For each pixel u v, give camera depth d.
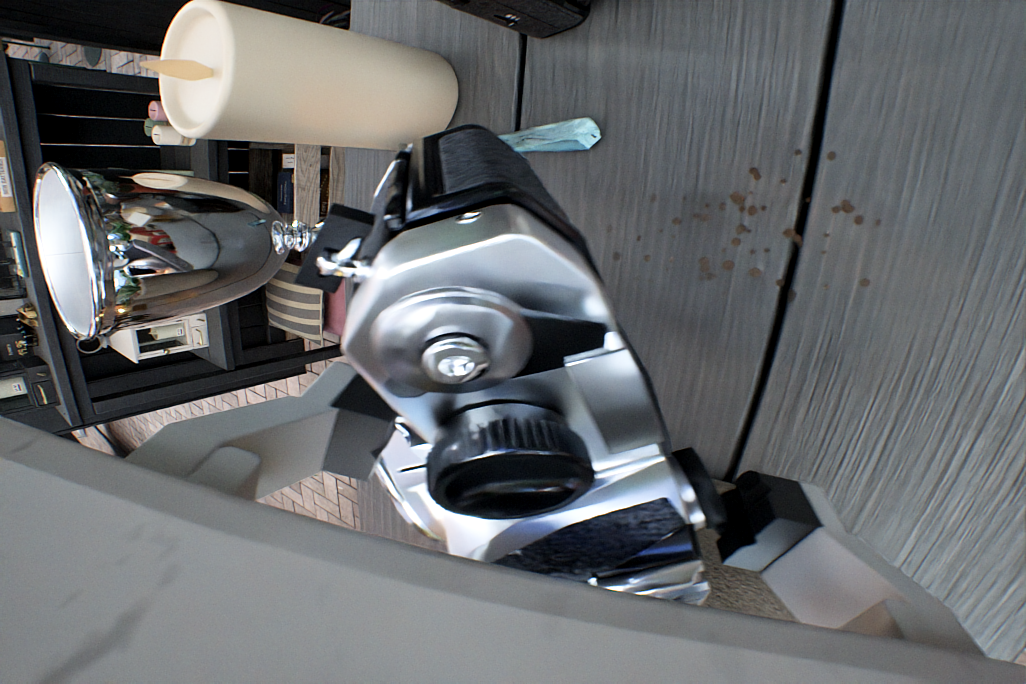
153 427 4.140
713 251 0.212
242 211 0.186
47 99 1.313
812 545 0.086
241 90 0.186
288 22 0.194
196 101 0.211
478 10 0.189
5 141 1.018
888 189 0.167
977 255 0.156
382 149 0.284
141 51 1.436
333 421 0.083
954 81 0.145
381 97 0.231
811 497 0.095
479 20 0.243
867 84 0.160
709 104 0.194
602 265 0.244
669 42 0.195
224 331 1.594
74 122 1.384
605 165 0.229
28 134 1.054
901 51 0.151
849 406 0.195
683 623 0.050
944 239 0.161
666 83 0.201
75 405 1.304
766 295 0.204
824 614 0.082
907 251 0.169
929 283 0.167
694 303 0.223
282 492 2.860
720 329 0.219
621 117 0.217
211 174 1.404
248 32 0.178
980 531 0.174
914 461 0.184
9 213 1.164
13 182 1.053
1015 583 0.171
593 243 0.244
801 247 0.192
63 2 1.064
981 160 0.148
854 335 0.188
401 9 0.269
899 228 0.169
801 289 0.195
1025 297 0.151
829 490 0.207
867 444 0.194
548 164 0.245
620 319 0.247
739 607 0.159
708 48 0.187
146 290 0.162
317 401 0.082
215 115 0.191
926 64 0.148
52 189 0.172
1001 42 0.136
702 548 0.183
